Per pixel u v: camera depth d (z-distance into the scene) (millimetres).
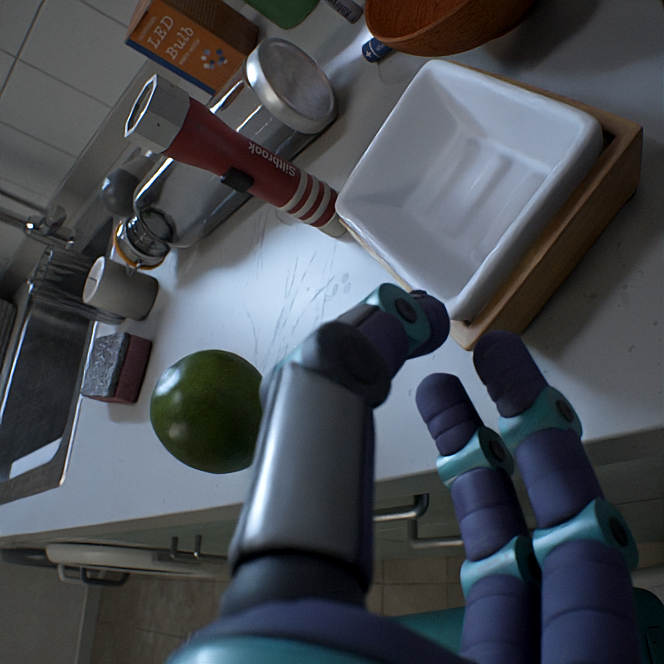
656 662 272
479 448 133
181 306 529
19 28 732
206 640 58
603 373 205
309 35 505
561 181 189
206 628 63
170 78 798
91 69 796
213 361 321
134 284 574
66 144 936
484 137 258
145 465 483
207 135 295
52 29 734
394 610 1346
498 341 132
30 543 1516
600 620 88
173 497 427
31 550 1750
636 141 187
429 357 275
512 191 237
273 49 394
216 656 55
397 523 712
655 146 216
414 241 255
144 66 789
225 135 303
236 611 65
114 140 914
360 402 91
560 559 102
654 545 962
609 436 197
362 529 75
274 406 90
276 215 441
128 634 2310
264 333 399
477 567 121
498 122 239
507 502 126
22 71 798
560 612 93
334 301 348
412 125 273
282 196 332
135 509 472
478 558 122
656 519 647
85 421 645
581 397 209
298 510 72
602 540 102
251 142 316
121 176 677
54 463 684
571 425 124
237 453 315
